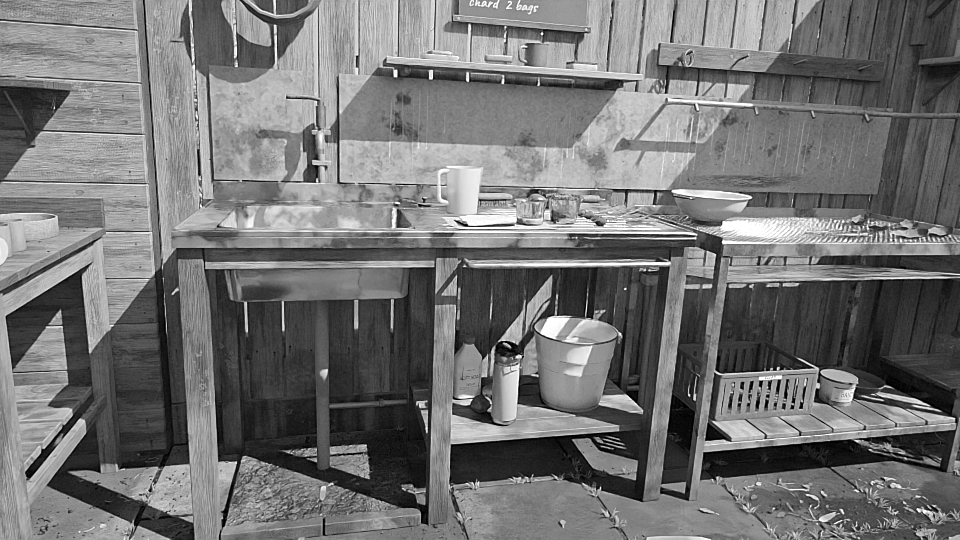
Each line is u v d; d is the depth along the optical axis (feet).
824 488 7.044
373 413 7.814
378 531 5.963
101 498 6.259
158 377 6.821
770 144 8.250
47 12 5.840
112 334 6.608
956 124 8.920
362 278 5.549
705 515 6.457
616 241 5.802
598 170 7.766
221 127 6.655
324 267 5.307
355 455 7.097
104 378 6.462
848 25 8.189
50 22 5.863
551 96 7.416
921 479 7.346
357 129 6.984
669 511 6.496
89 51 5.988
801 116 8.264
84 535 5.703
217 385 7.291
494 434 6.274
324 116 6.616
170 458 7.034
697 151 8.024
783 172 8.392
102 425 6.563
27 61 5.890
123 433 6.867
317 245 5.171
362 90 6.904
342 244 5.218
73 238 5.715
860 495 6.957
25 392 6.274
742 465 7.467
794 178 8.453
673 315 6.203
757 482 7.098
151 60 6.388
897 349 9.605
